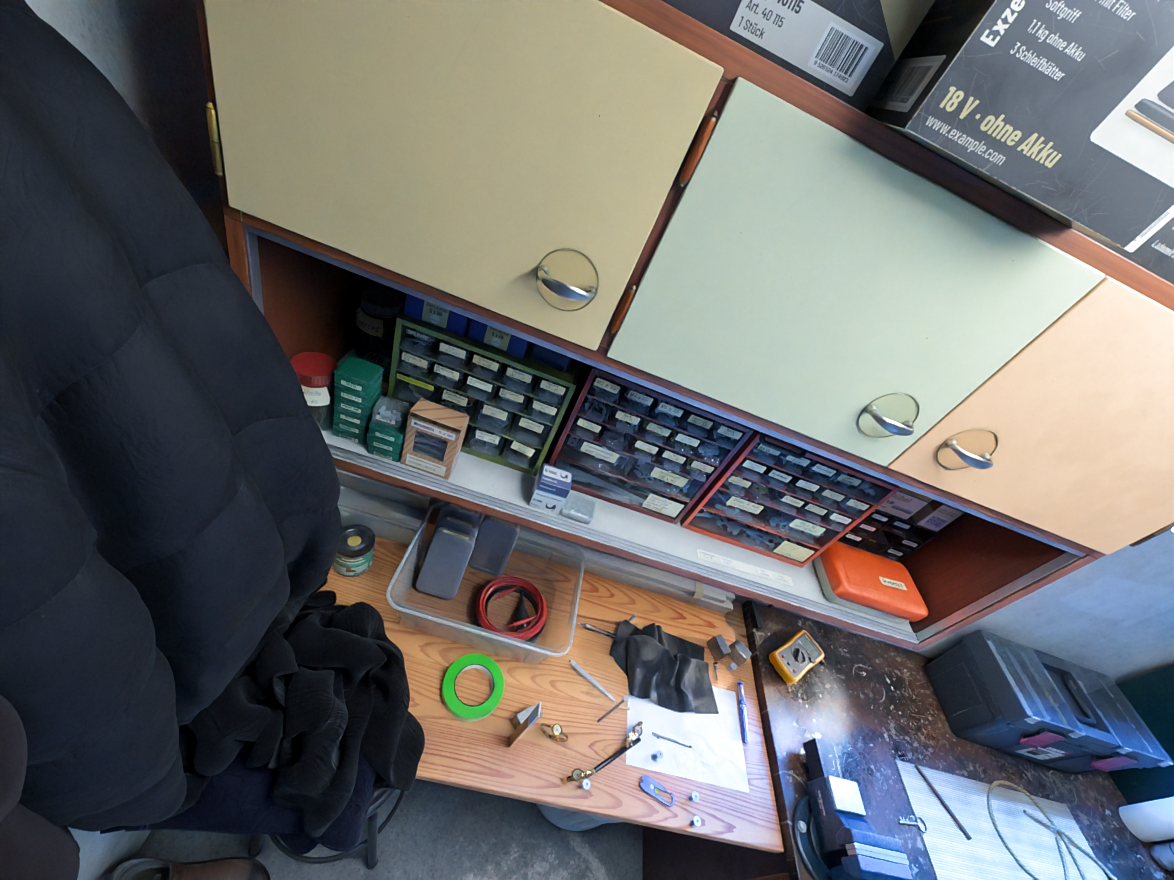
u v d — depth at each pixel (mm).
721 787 1006
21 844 413
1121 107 315
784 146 386
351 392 650
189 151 585
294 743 748
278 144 418
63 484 345
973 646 1327
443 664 972
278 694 738
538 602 1085
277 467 556
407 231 457
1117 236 359
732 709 1144
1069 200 350
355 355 854
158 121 532
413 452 702
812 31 363
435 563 1032
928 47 358
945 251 426
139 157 358
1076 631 1360
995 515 643
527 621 1053
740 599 1405
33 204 299
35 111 303
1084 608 1287
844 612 856
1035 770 1334
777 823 997
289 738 721
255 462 530
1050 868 1130
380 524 1089
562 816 1367
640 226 435
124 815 536
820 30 362
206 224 416
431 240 461
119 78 476
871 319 473
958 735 1301
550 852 1400
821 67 376
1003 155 341
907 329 477
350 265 496
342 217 454
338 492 657
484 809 1414
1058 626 1352
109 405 360
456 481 737
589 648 1117
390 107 392
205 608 494
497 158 410
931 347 487
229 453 451
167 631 507
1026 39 303
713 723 1100
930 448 570
